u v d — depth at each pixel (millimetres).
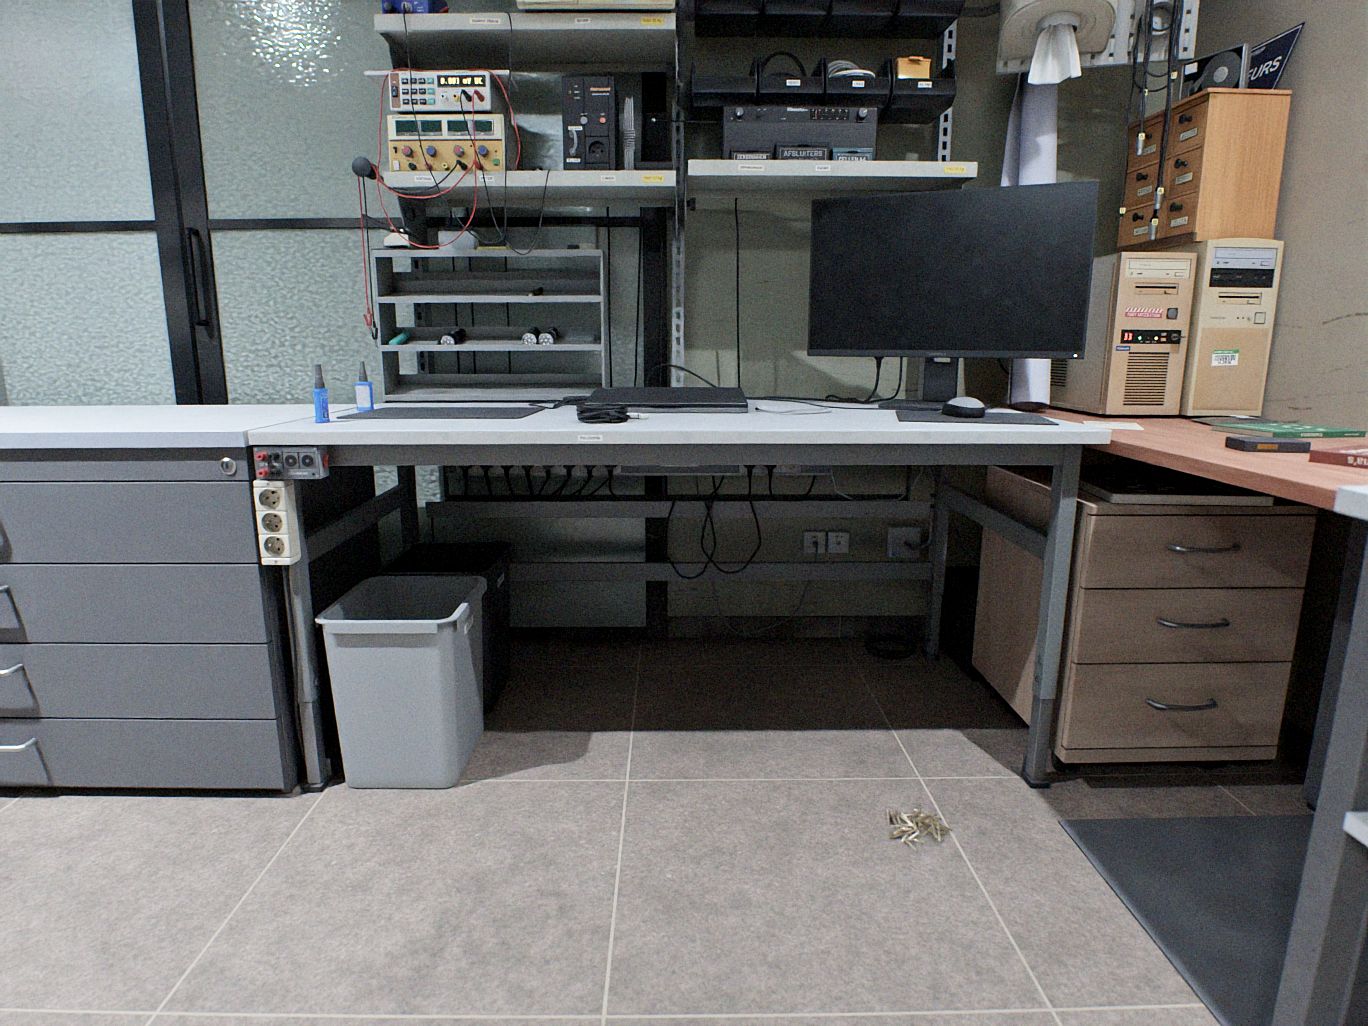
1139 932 1210
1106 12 1723
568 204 2077
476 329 2139
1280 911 1241
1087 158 2185
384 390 2037
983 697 2034
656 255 2180
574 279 2122
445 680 1560
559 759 1733
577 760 1729
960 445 1476
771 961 1160
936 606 2247
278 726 1542
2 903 1261
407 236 1991
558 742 1807
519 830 1477
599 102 1800
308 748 1587
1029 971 1137
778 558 2413
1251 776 1648
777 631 2450
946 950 1179
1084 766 1696
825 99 1866
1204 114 1719
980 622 2007
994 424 1512
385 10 1739
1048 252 1704
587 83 1791
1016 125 2116
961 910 1264
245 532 1456
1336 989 812
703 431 1416
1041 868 1364
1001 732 1849
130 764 1550
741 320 2267
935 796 1588
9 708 1523
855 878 1343
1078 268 1686
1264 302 1770
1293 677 1739
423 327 2135
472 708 1734
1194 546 1484
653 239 2171
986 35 2118
